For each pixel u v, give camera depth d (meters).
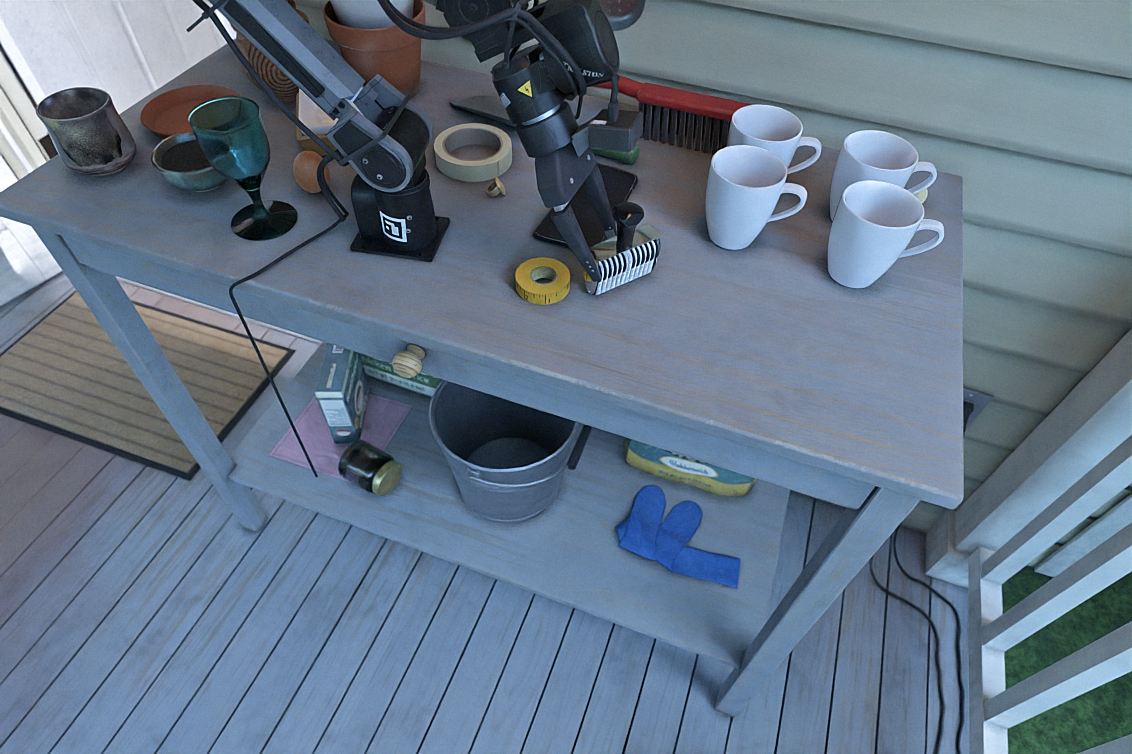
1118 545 0.971
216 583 1.460
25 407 1.723
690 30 0.969
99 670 1.342
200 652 1.369
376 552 1.515
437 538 1.301
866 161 0.861
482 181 0.914
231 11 0.633
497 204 0.883
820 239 0.858
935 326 0.767
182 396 1.194
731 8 0.934
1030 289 1.066
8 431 1.685
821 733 1.309
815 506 1.621
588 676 1.363
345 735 1.283
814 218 0.885
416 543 1.294
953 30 0.854
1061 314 1.088
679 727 1.340
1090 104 0.866
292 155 0.939
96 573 1.465
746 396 0.695
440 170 0.925
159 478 1.616
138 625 1.399
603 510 1.350
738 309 0.774
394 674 1.354
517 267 0.808
